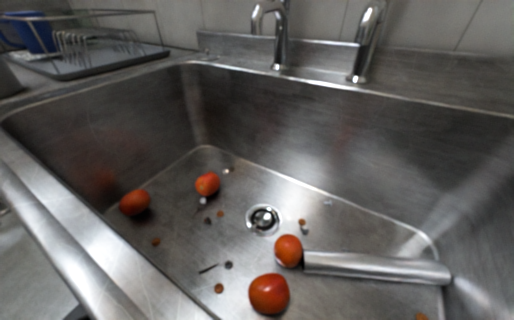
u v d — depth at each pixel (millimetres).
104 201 497
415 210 438
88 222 161
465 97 347
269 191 553
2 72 363
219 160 661
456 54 349
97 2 821
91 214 167
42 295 897
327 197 535
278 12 398
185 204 522
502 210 308
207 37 606
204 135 703
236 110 576
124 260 137
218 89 573
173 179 594
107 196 500
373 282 375
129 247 145
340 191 520
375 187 462
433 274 352
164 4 645
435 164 375
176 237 450
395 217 472
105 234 153
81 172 437
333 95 412
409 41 383
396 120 374
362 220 479
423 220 439
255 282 335
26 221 161
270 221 476
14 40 629
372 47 367
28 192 186
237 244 436
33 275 962
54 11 640
